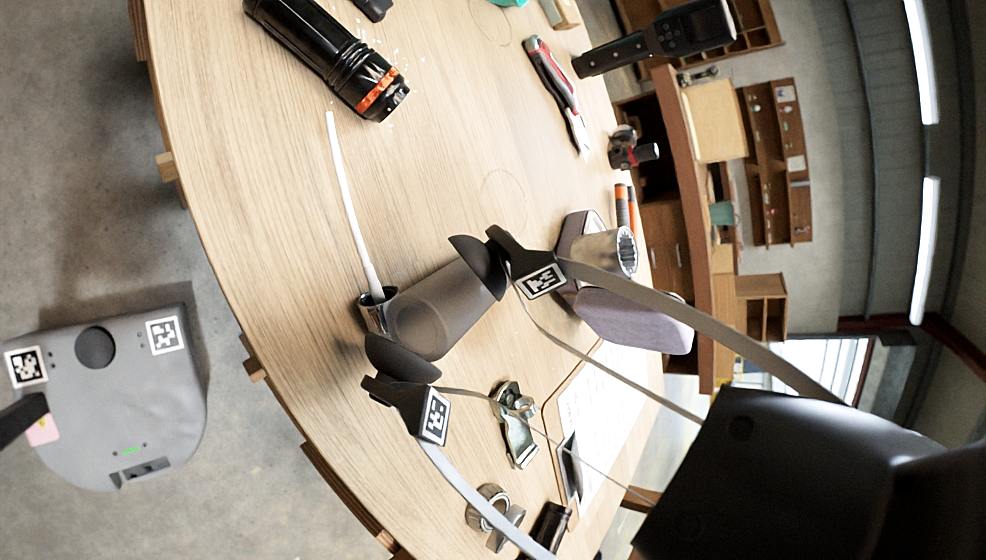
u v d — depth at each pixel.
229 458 0.560
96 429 0.285
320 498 0.709
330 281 0.161
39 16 0.234
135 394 0.351
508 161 0.283
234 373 0.607
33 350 0.226
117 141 0.418
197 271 0.565
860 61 2.009
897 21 1.575
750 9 2.507
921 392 2.365
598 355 0.389
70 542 0.240
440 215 0.222
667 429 3.750
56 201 0.324
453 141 0.235
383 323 0.160
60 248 0.333
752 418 0.057
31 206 0.284
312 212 0.155
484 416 0.240
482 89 0.263
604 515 0.421
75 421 0.260
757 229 3.534
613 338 0.315
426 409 0.108
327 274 0.160
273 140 0.139
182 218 0.541
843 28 2.021
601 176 0.446
